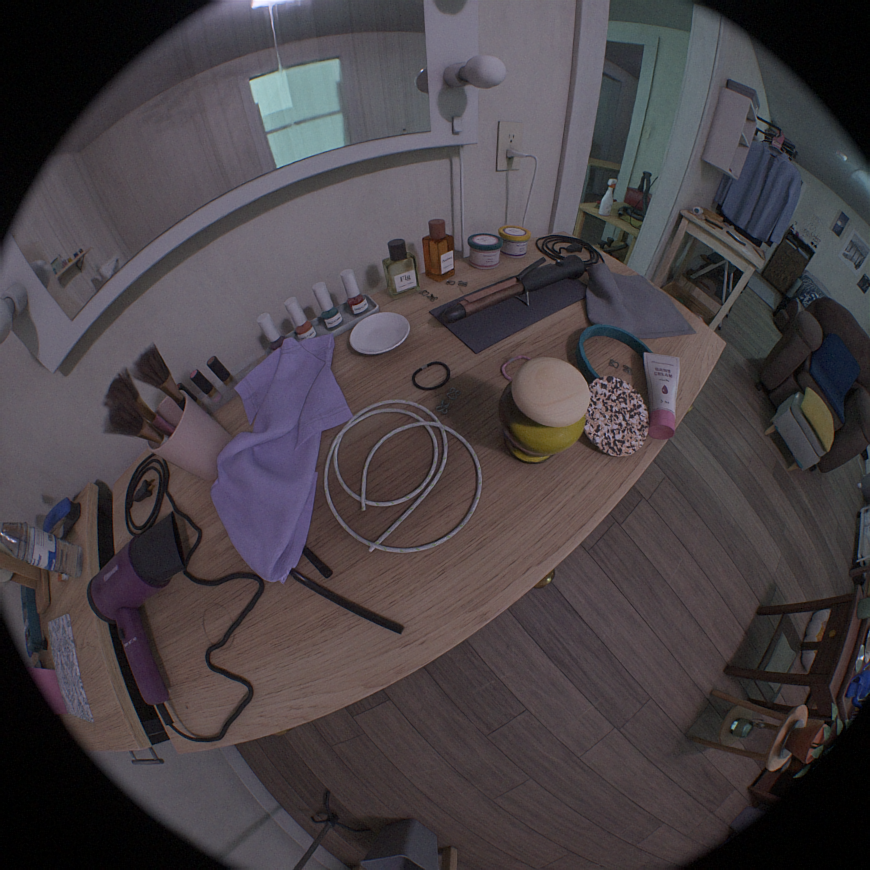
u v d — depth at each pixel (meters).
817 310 0.835
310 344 0.381
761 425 1.160
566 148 0.435
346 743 0.569
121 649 0.151
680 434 1.152
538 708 0.652
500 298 0.394
